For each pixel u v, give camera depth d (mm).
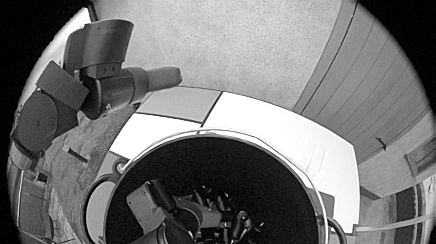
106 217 136
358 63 197
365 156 699
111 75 64
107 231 132
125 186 175
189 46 502
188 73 720
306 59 389
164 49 519
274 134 508
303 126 540
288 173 180
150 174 213
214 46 490
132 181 185
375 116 360
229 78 702
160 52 542
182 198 287
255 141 491
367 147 610
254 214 355
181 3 189
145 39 411
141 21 251
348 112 508
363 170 875
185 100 579
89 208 353
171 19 294
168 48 513
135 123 526
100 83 55
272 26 287
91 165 1373
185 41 465
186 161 242
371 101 311
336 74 354
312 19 149
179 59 605
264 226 299
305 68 443
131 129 512
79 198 1143
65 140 1651
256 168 229
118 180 156
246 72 623
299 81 540
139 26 287
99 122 1754
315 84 493
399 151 321
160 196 148
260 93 744
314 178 431
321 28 171
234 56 534
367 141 567
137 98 122
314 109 656
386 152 474
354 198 404
